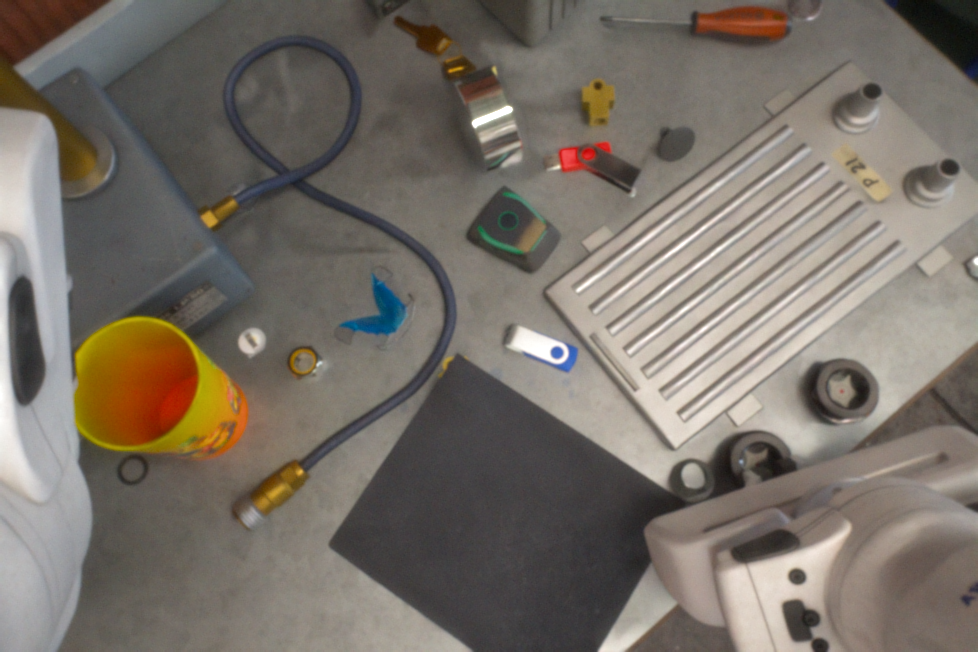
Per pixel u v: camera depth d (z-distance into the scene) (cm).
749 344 67.3
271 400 68.5
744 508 55.0
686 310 67.8
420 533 65.6
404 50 75.5
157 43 75.4
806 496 51.9
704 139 72.7
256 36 76.2
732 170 70.4
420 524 65.7
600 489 66.0
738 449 64.4
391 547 65.4
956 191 69.7
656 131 73.0
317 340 69.6
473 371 66.7
